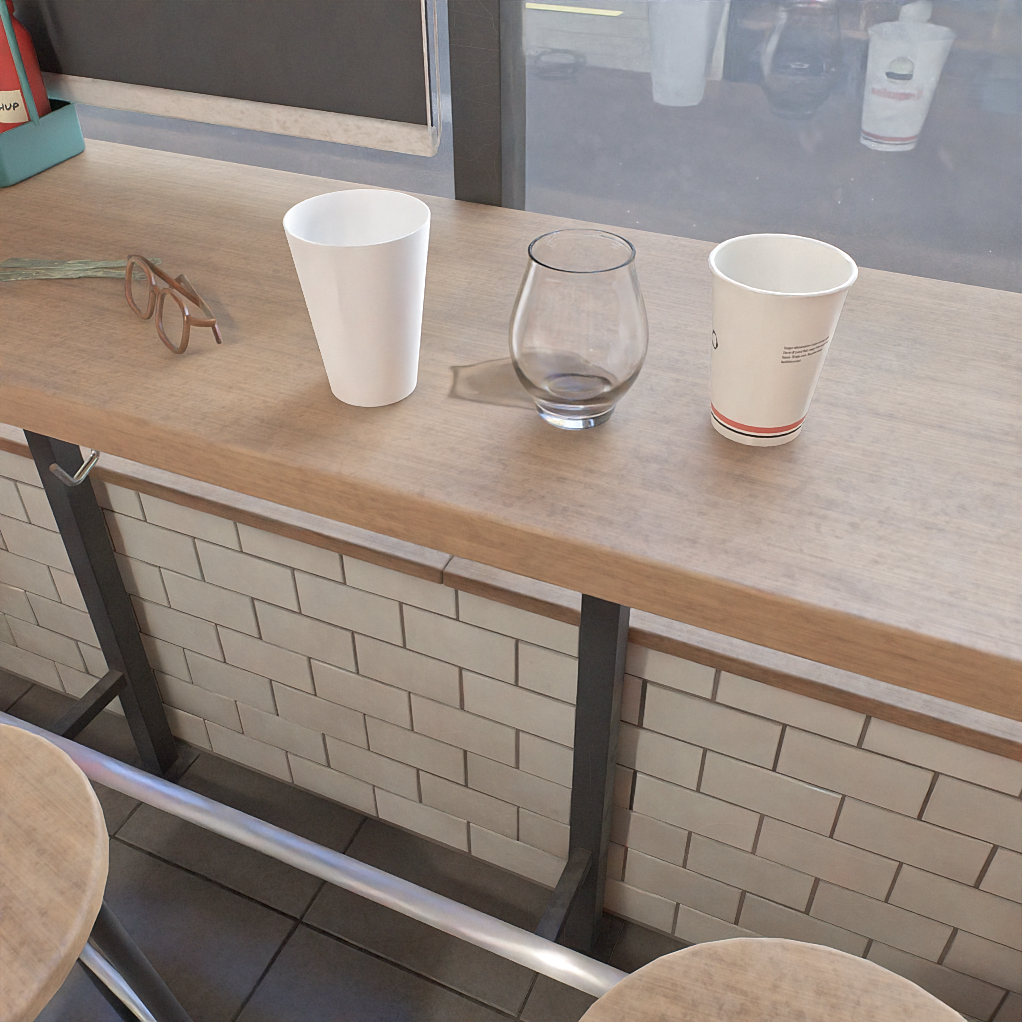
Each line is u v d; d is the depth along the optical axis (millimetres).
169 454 676
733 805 1173
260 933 1396
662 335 754
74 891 720
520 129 953
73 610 1550
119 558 1414
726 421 640
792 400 617
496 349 739
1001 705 511
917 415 666
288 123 967
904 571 546
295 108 960
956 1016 647
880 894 1151
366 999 1323
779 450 636
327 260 601
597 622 997
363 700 1361
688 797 1195
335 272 605
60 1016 1309
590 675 1046
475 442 645
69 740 1347
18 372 718
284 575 1276
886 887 1141
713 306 609
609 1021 647
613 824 1287
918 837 1075
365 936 1391
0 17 973
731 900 1276
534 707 1218
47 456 1229
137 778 1290
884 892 1146
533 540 581
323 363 725
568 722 1208
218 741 1595
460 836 1457
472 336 754
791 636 542
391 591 1206
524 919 1409
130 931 1399
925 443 640
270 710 1476
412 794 1445
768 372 600
